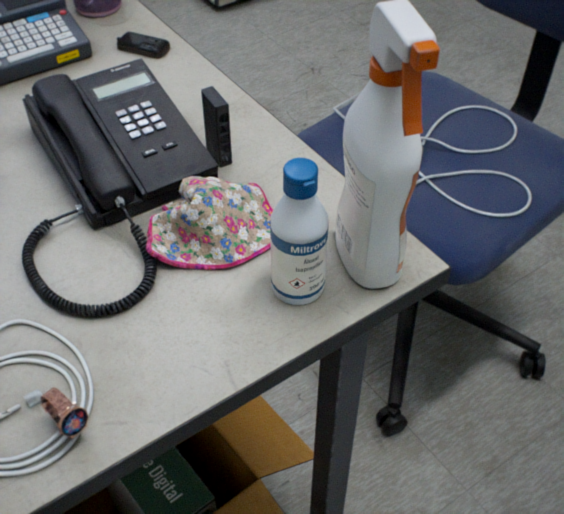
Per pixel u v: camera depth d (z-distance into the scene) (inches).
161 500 42.95
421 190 48.80
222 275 29.00
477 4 100.83
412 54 20.58
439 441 56.35
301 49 93.87
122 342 26.87
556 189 48.56
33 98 34.14
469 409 58.19
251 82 89.09
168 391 25.43
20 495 22.95
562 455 55.41
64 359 26.27
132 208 30.98
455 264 44.37
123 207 29.98
